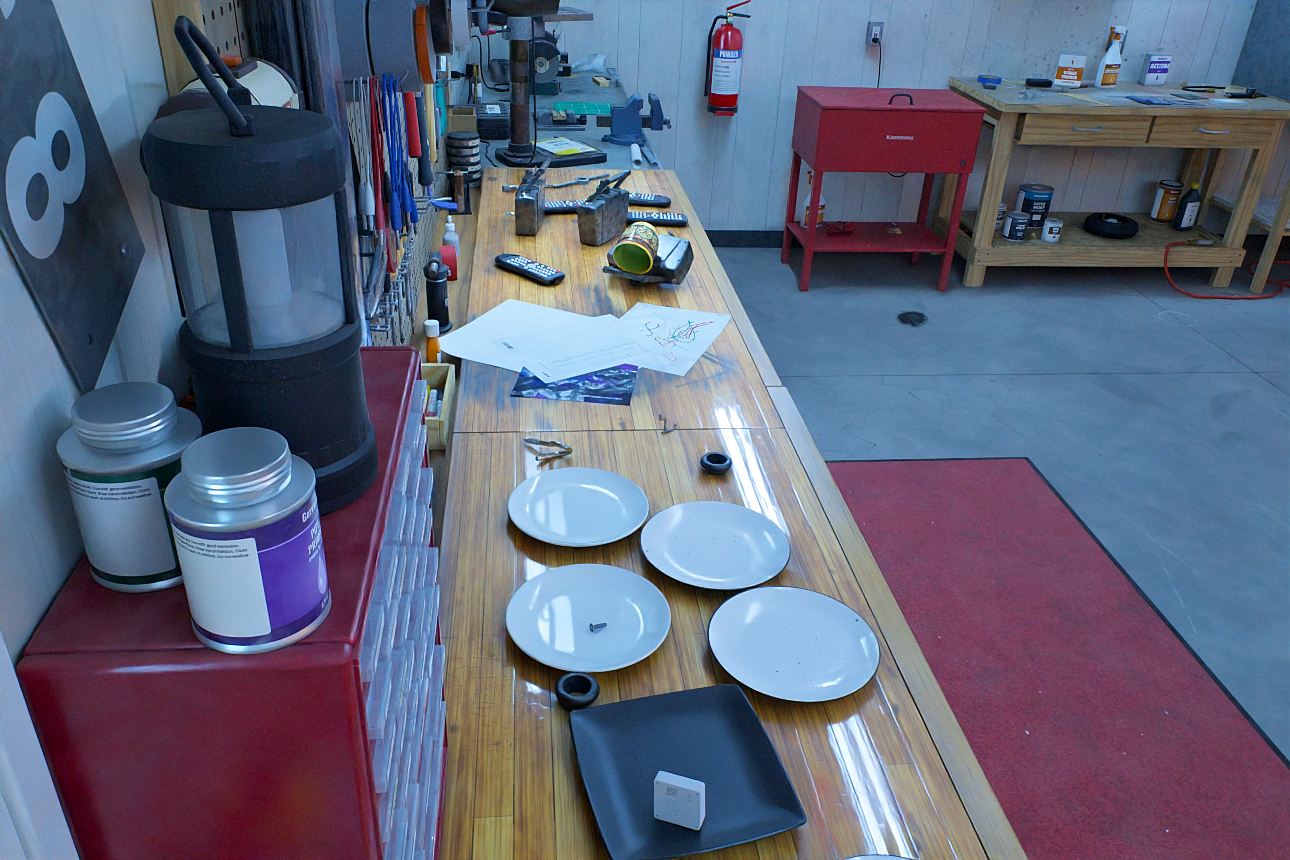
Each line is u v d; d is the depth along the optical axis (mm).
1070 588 2841
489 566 1323
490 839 953
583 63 4805
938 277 4886
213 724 510
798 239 4844
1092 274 5207
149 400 519
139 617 518
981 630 2664
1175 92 4888
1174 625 2726
